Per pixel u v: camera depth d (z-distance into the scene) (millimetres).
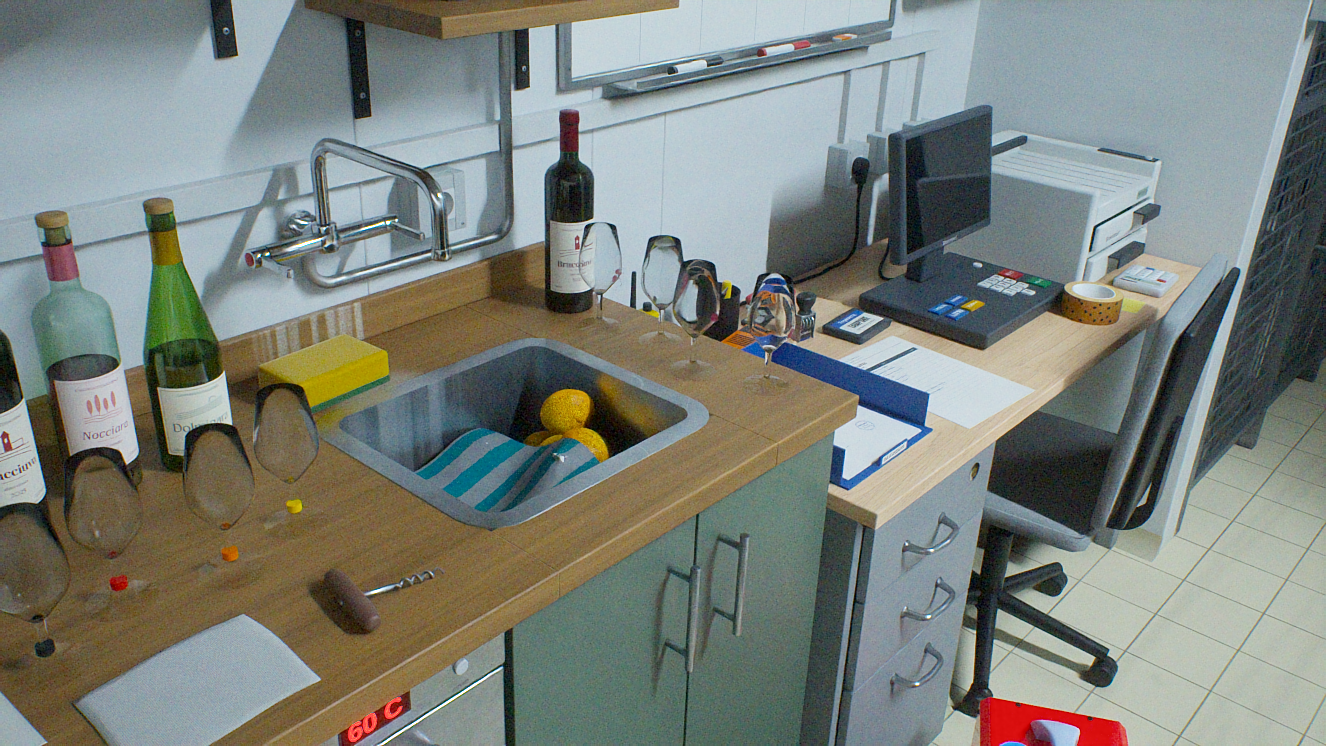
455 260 1739
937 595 1939
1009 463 2295
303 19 1427
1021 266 2440
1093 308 2229
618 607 1313
